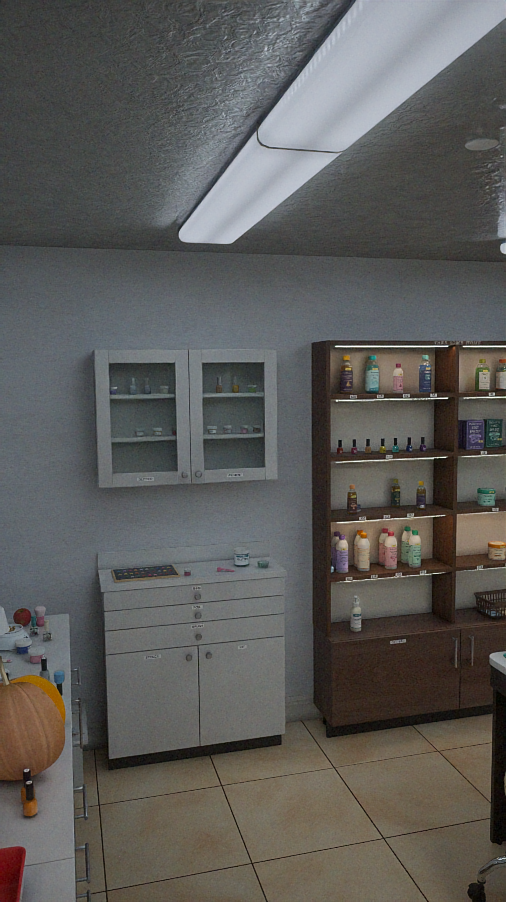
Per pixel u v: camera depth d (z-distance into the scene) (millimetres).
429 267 3748
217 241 2878
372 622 3763
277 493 3649
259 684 3403
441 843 2776
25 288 3249
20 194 2340
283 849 2752
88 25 1233
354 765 3342
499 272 3856
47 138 1804
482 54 1362
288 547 3691
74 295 3306
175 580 3246
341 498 3728
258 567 3438
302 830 2867
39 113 1635
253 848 2760
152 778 3254
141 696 3260
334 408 3671
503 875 2594
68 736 1966
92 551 3436
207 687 3338
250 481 3606
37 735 1679
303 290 3585
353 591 3794
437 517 3826
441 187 2316
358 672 3532
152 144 1859
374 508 3741
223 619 3333
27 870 1429
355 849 2747
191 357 3270
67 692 2244
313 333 3619
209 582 3288
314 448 3624
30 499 3340
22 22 1220
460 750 3465
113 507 3442
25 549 3355
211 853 2734
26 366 3281
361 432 3722
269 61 1381
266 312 3546
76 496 3392
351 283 3646
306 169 1901
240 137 1814
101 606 3416
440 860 2679
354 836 2825
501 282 3864
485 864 2456
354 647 3513
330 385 3434
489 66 1416
